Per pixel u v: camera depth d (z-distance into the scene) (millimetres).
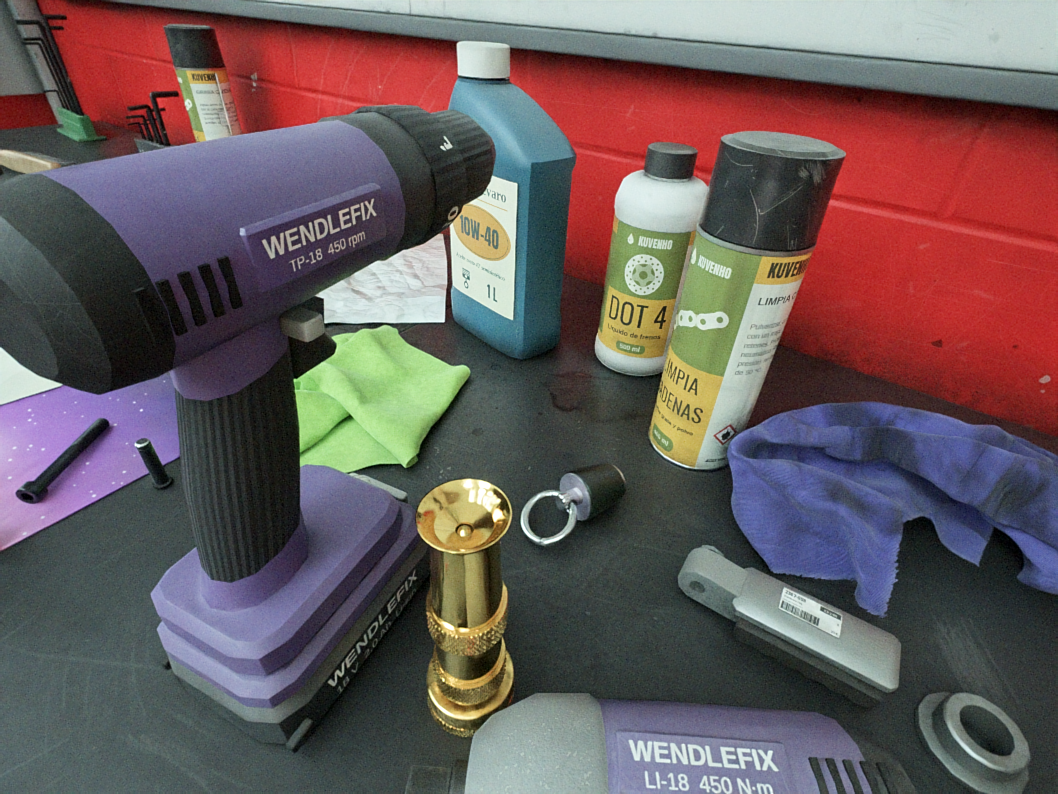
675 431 364
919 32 355
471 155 238
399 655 259
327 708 232
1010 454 303
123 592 277
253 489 184
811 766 171
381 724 234
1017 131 365
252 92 824
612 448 389
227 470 177
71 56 1113
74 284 112
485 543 167
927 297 440
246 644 193
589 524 331
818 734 183
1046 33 323
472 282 474
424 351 481
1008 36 333
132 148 990
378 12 597
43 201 113
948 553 327
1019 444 320
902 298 450
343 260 178
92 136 1016
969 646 279
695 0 419
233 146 152
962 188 395
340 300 543
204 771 217
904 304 452
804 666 255
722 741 175
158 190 129
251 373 170
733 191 274
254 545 194
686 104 477
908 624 287
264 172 151
